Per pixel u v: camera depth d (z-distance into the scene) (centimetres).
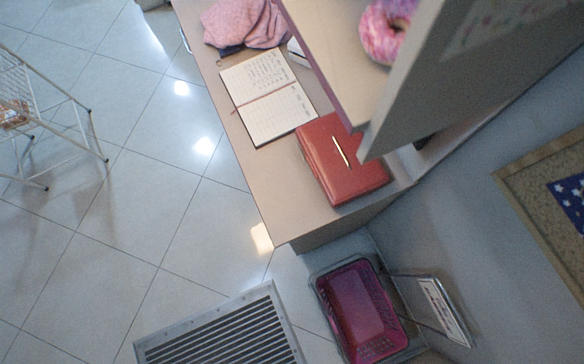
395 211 113.2
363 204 82.9
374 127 32.5
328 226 94.3
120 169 190.2
